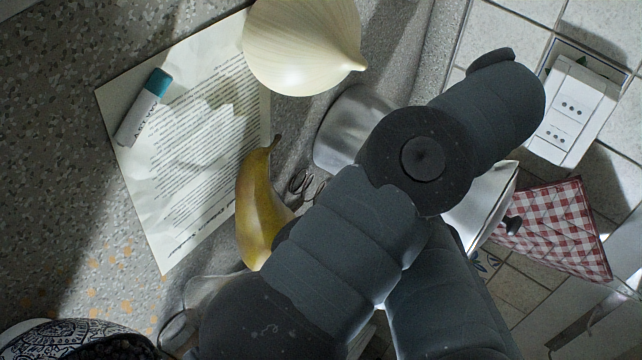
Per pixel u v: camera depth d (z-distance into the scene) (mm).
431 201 53
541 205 529
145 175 254
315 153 440
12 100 160
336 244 51
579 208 502
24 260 203
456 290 57
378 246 52
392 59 498
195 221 327
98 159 218
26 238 199
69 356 183
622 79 427
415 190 53
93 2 170
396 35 471
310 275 50
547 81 452
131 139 215
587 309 674
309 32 229
